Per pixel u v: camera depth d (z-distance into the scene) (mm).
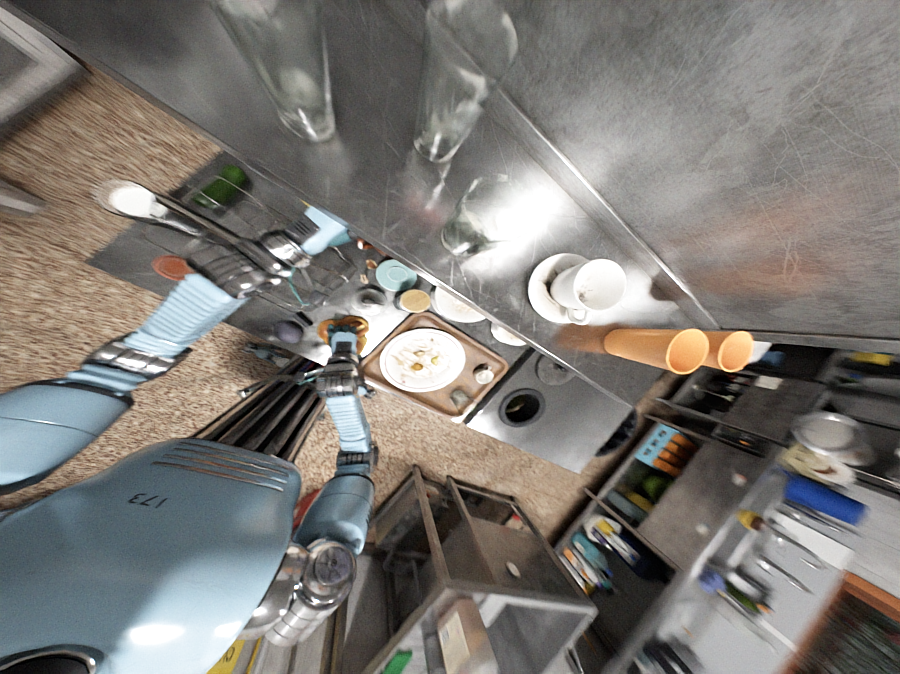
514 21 207
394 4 233
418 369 750
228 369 1364
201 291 302
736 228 271
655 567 2020
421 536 1615
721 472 1826
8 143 1008
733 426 1951
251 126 225
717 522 1662
